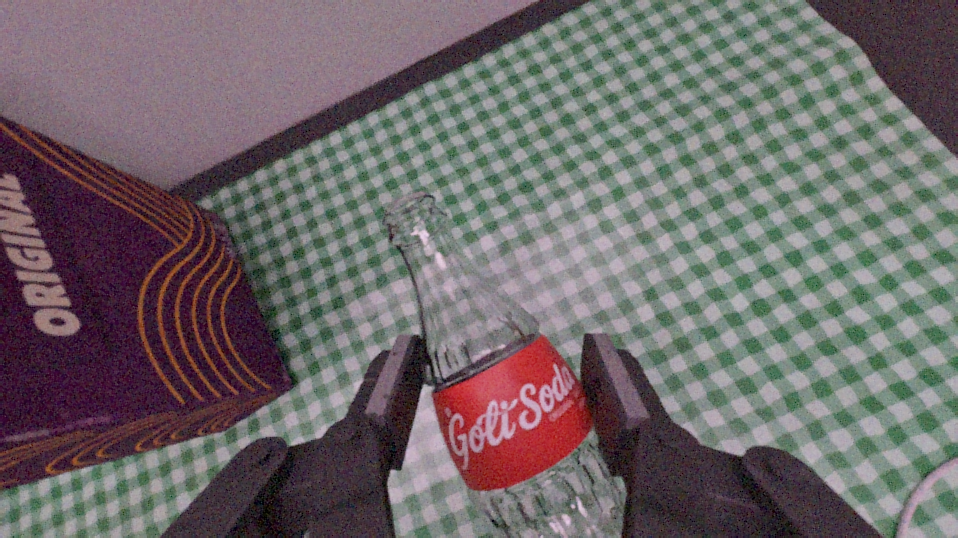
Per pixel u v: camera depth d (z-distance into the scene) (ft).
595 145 0.828
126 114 0.769
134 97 0.746
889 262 0.690
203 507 0.221
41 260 0.480
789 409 0.660
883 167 0.730
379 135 0.926
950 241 0.683
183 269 0.678
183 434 0.661
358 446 0.255
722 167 0.778
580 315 0.752
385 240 0.854
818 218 0.727
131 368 0.499
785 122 0.777
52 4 0.573
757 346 0.690
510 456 0.320
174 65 0.724
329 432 0.268
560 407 0.335
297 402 0.798
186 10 0.653
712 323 0.711
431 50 0.949
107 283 0.538
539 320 0.758
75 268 0.511
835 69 0.776
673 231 0.763
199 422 0.649
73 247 0.525
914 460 0.616
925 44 0.778
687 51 0.853
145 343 0.536
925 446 0.618
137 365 0.509
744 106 0.786
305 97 0.915
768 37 0.830
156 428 0.558
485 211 0.818
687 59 0.848
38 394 0.399
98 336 0.486
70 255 0.515
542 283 0.776
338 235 0.878
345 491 0.225
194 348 0.606
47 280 0.473
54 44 0.618
